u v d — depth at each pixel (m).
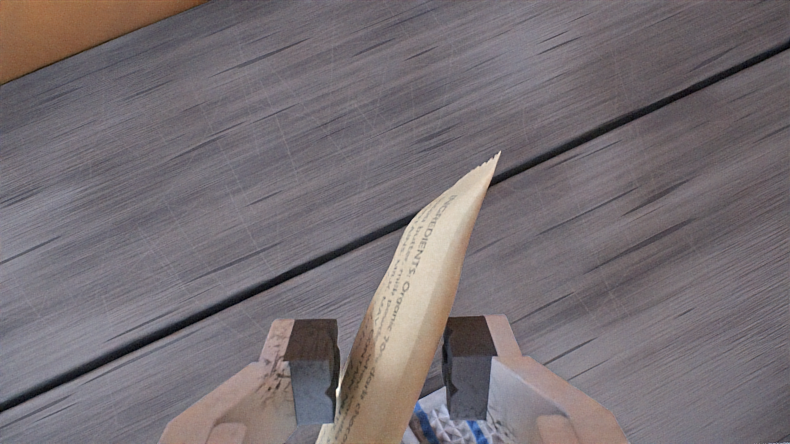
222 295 0.240
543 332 0.233
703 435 0.219
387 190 0.254
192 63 0.277
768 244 0.243
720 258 0.241
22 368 0.232
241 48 0.279
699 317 0.233
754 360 0.227
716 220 0.247
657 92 0.267
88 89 0.274
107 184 0.258
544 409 0.085
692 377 0.226
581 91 0.268
